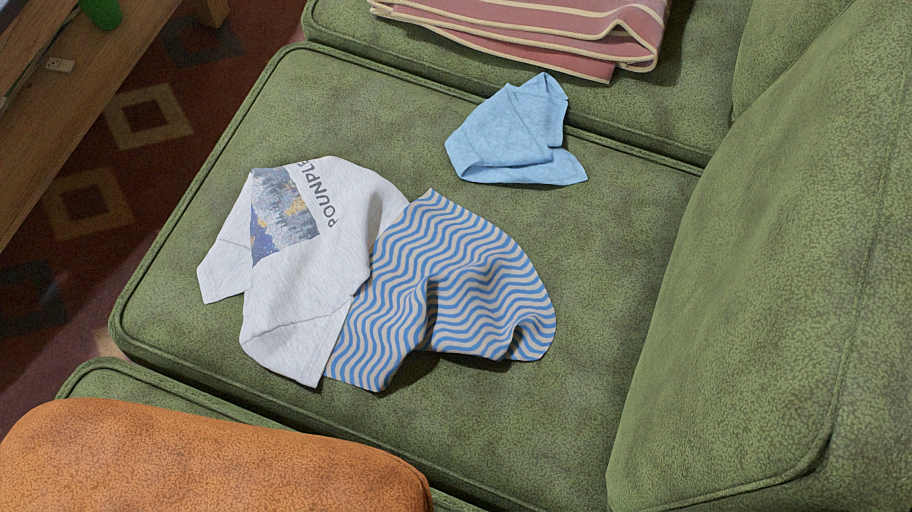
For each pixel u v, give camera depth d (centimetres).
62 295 138.5
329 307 90.3
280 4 166.0
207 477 69.3
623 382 87.7
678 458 62.4
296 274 91.5
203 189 100.6
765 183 69.1
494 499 85.0
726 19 110.1
